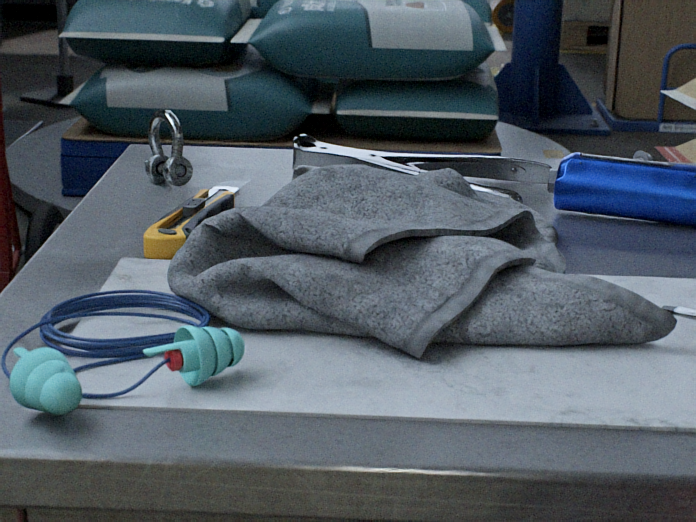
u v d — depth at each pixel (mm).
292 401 634
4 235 2631
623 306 702
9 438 594
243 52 3459
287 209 748
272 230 740
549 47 4510
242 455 583
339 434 606
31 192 3271
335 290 697
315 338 714
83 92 3173
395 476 578
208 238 751
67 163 3207
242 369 670
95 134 3232
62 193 3232
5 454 582
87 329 718
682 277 837
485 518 583
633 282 818
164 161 1020
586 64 5802
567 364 688
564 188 950
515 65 4564
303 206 835
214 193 954
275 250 784
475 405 636
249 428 610
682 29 4444
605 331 704
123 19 3156
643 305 702
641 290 804
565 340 703
